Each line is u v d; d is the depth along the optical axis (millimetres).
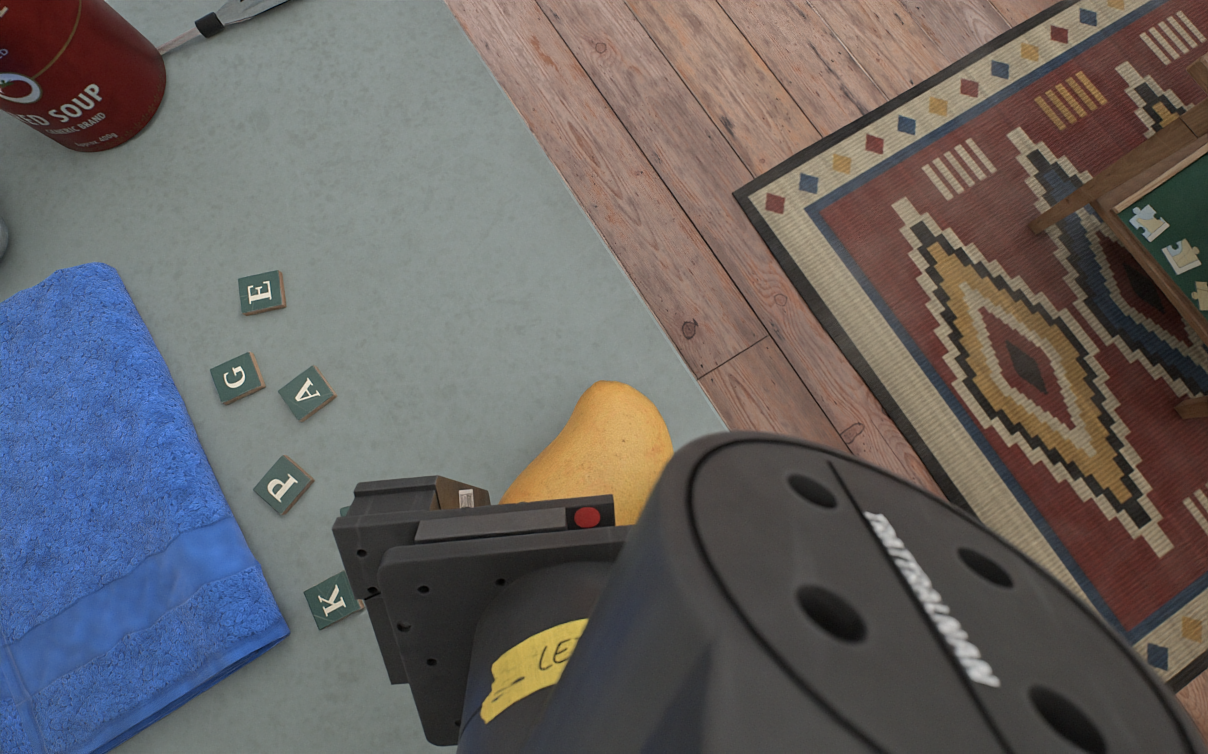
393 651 199
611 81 1273
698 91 1267
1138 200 1061
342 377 335
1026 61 1267
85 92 326
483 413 330
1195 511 1084
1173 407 1121
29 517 305
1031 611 70
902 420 1121
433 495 187
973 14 1298
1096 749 55
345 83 371
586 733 64
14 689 289
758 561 60
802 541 66
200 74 373
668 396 331
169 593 295
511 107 366
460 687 178
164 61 375
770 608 55
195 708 302
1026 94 1252
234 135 365
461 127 364
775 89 1266
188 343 339
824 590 60
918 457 1114
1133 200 1055
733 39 1291
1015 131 1235
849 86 1266
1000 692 55
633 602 62
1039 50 1272
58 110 326
